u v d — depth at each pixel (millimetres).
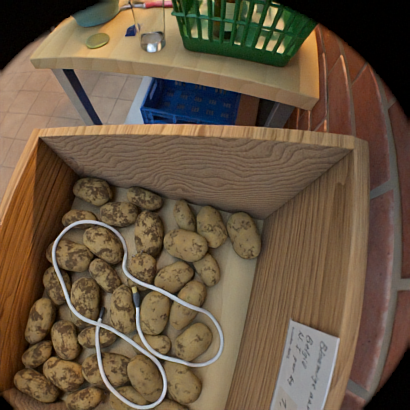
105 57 428
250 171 350
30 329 447
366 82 267
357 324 194
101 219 568
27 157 385
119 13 467
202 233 499
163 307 453
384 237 207
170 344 475
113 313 453
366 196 222
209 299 526
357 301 199
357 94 293
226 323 514
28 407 387
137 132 324
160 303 452
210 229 493
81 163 482
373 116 252
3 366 404
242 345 482
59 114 1271
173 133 306
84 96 625
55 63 454
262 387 322
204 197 508
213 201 519
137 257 479
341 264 221
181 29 377
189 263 544
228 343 505
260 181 373
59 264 488
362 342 200
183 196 535
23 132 1247
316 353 214
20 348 463
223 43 389
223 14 320
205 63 421
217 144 303
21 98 1310
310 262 287
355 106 298
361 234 213
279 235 428
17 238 406
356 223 215
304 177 325
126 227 563
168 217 569
